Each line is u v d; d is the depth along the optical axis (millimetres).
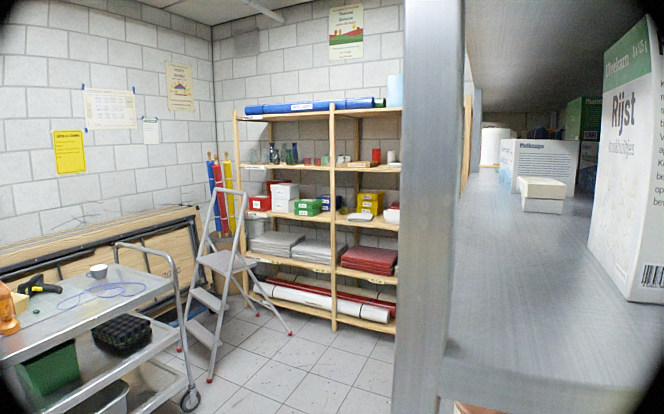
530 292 258
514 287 268
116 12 2233
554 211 526
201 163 3165
